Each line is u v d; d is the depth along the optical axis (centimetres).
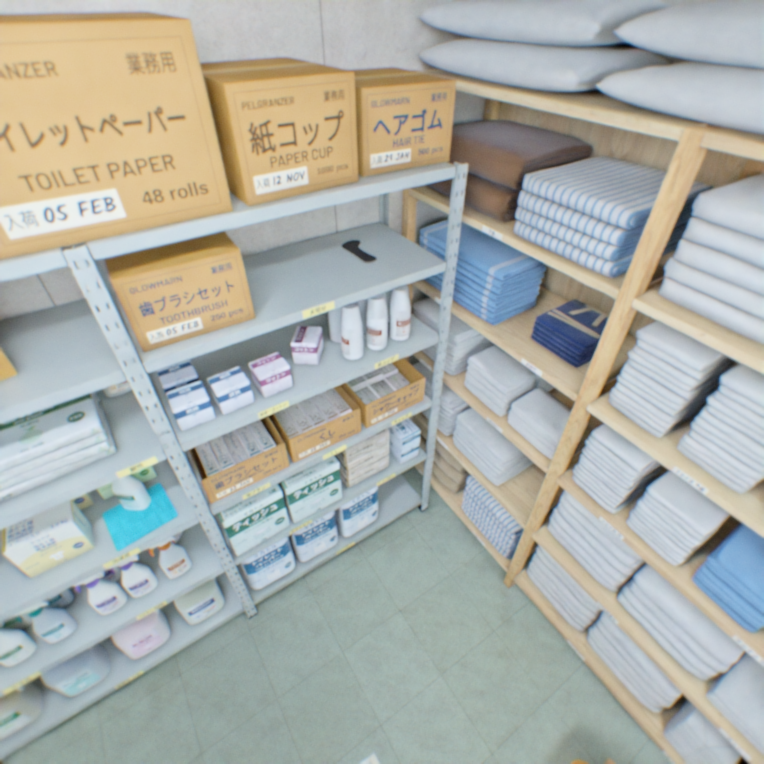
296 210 106.1
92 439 116.2
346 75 98.4
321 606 206.2
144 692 181.3
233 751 167.3
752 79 77.9
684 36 80.7
